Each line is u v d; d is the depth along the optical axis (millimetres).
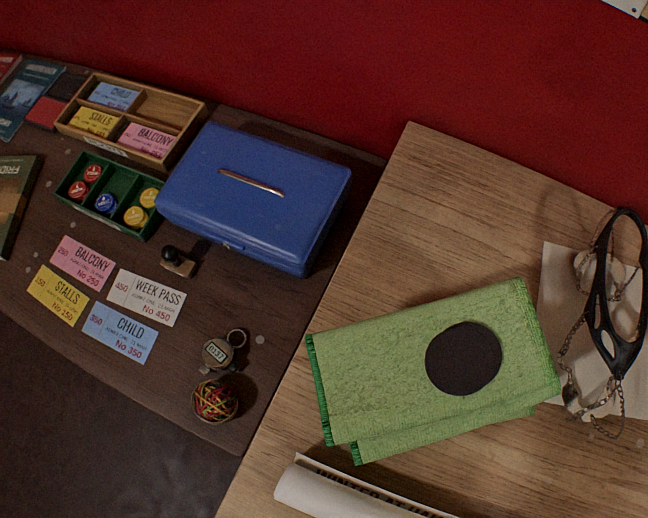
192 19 639
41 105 834
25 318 688
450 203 616
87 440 1325
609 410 501
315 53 618
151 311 692
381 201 618
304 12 551
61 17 741
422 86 593
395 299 572
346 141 789
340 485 469
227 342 645
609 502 473
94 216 732
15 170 765
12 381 1386
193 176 679
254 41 641
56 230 744
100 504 1252
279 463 505
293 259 635
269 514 484
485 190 623
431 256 591
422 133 656
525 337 387
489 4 429
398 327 410
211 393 596
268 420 523
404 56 557
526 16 420
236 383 655
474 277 580
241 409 642
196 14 625
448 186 626
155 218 730
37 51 901
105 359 666
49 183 779
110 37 757
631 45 381
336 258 720
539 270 582
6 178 759
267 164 684
